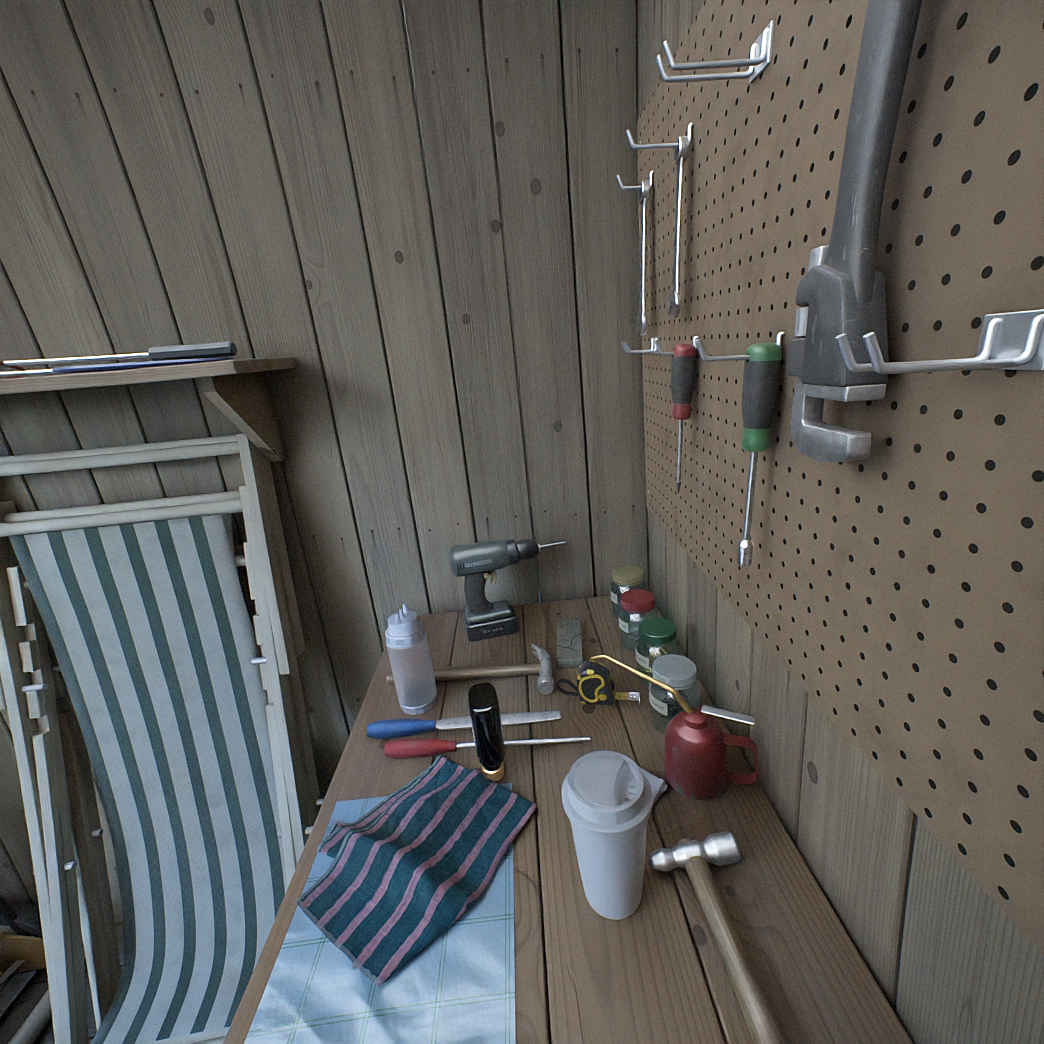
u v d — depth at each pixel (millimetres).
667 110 730
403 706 894
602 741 795
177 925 1244
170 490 1127
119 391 1059
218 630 1125
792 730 598
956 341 303
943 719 344
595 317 1045
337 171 950
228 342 915
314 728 1337
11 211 959
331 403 1083
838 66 384
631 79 923
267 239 981
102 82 905
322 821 708
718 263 610
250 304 1016
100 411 1070
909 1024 467
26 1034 1282
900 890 450
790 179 450
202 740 1180
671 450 876
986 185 281
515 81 918
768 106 476
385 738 848
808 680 506
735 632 737
